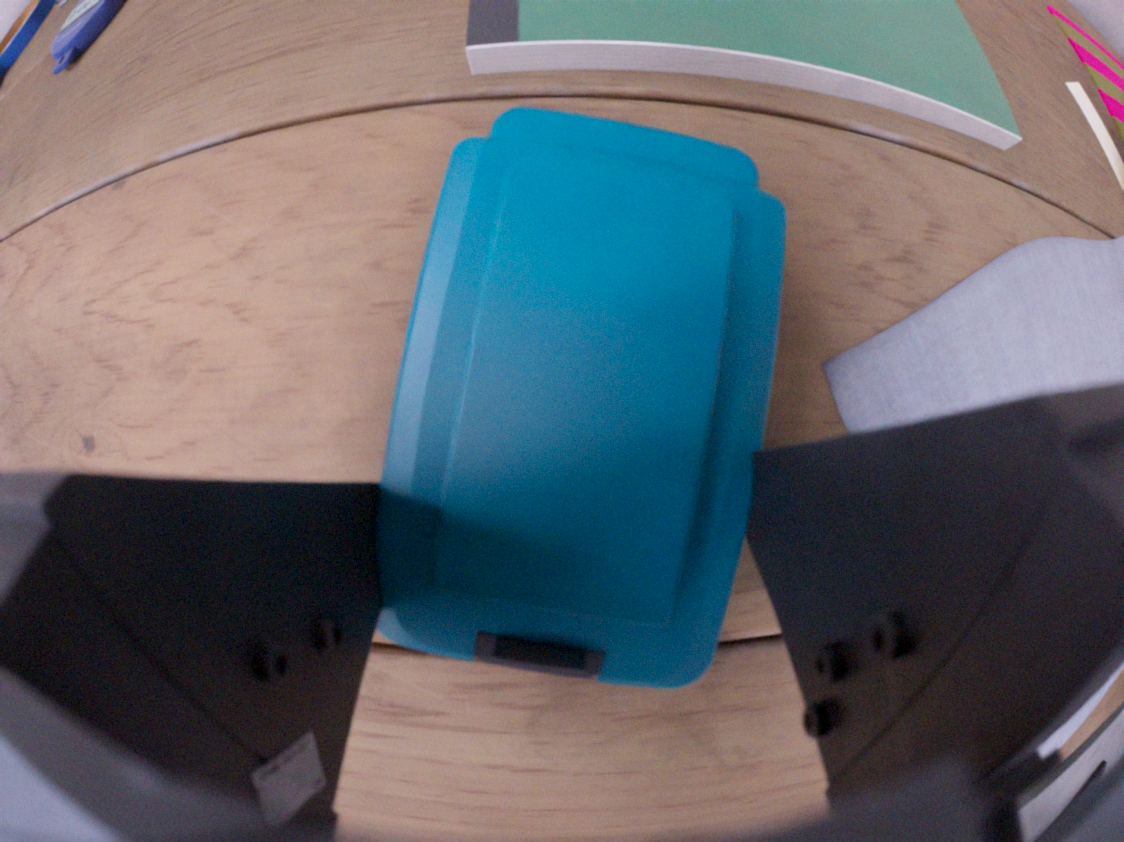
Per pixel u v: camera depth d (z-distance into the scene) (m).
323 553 0.077
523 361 0.091
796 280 0.131
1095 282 0.133
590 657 0.098
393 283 0.130
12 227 0.129
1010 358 0.131
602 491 0.091
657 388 0.091
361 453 0.129
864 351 0.130
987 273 0.132
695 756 0.128
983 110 0.120
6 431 0.127
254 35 0.132
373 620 0.092
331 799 0.059
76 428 0.128
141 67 0.131
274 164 0.131
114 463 0.128
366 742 0.127
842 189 0.132
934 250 0.132
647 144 0.100
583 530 0.091
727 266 0.092
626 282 0.092
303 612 0.067
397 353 0.130
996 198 0.133
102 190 0.130
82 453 0.128
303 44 0.132
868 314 0.131
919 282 0.132
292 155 0.131
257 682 0.052
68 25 0.112
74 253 0.129
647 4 0.119
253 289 0.130
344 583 0.083
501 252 0.092
